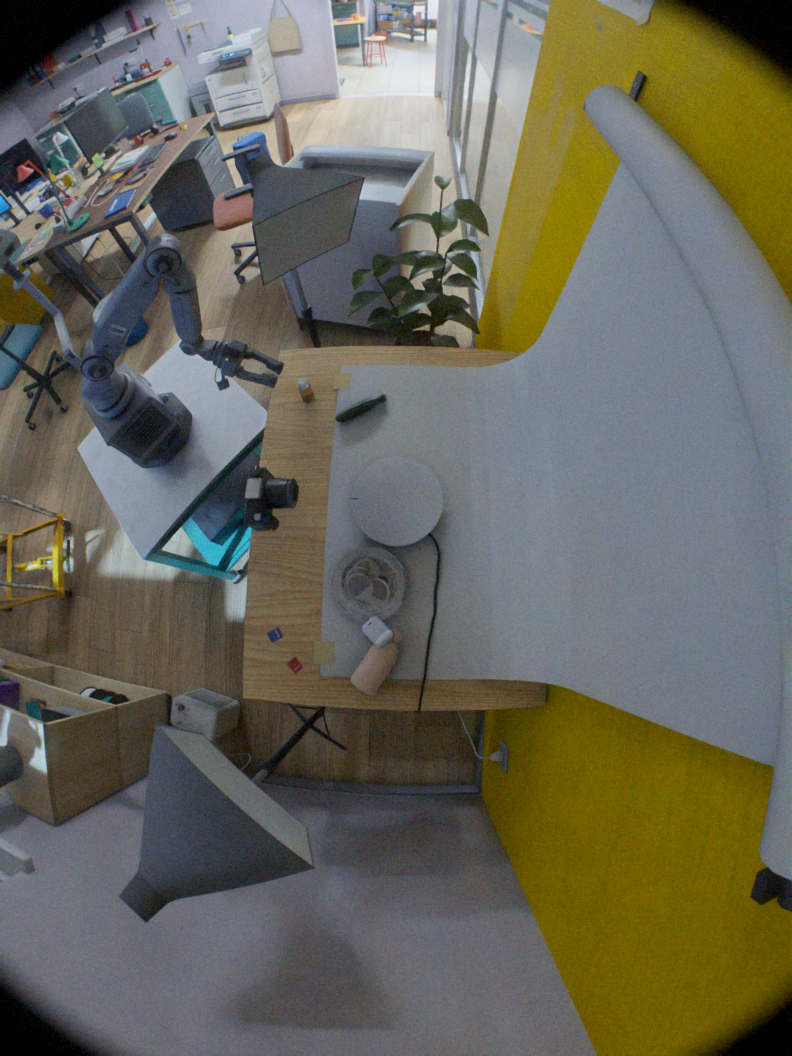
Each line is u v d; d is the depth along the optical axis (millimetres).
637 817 371
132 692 1372
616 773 447
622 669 455
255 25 1614
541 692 761
